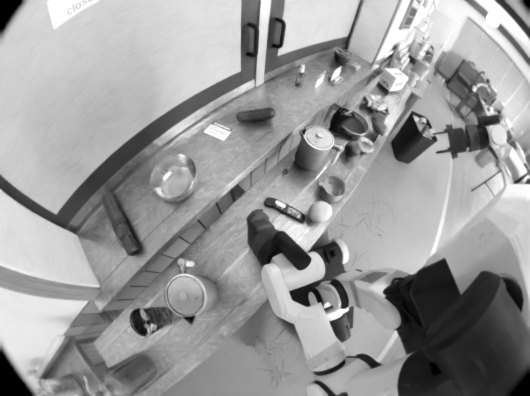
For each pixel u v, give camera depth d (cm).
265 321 116.3
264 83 85.1
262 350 106.1
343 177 78.0
